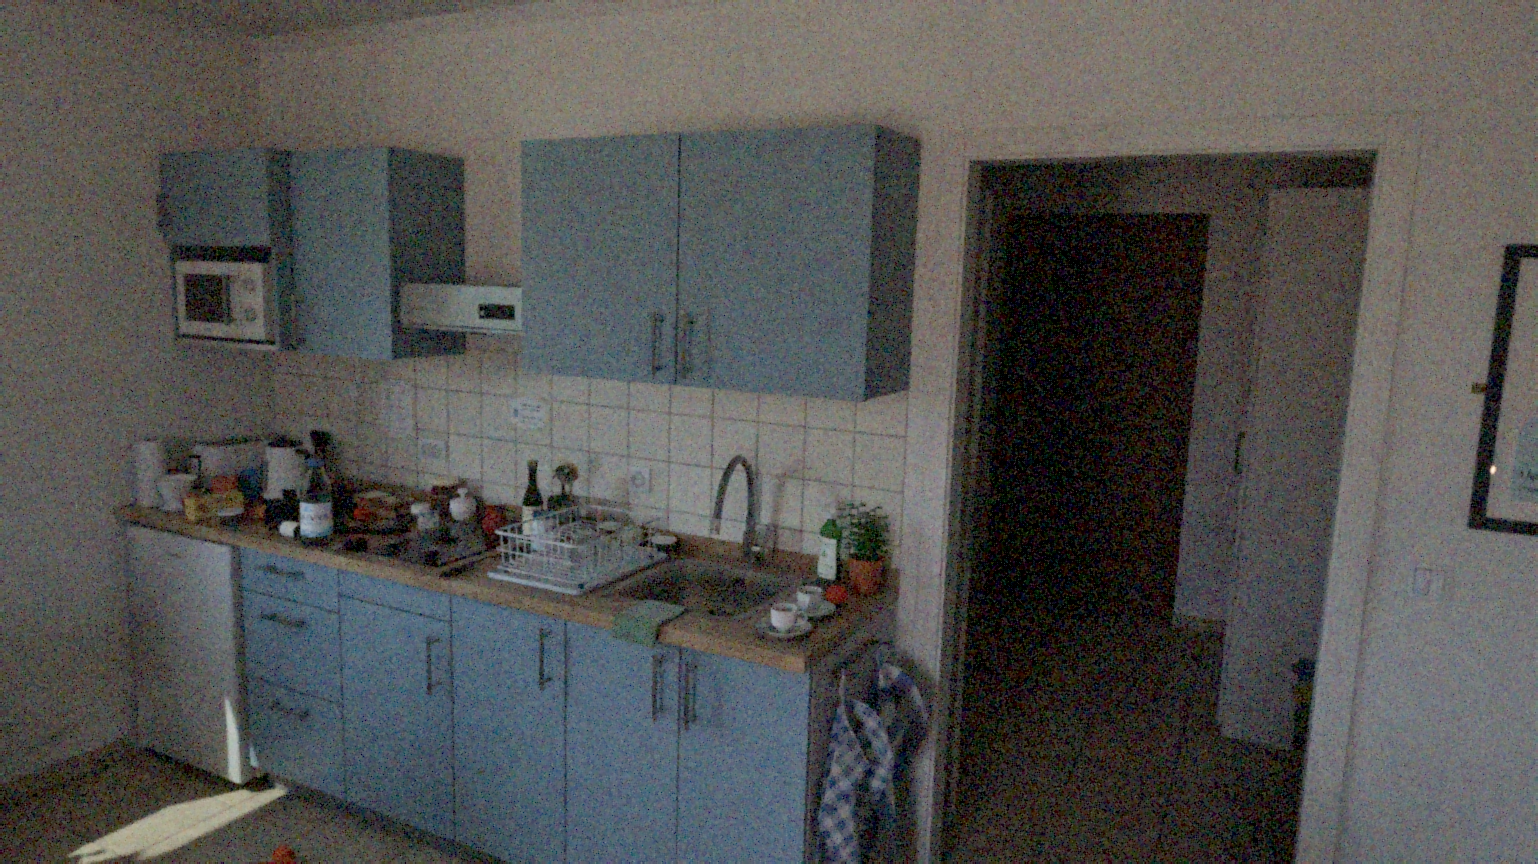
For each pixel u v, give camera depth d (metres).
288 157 3.211
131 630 3.458
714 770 2.400
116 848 2.940
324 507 2.946
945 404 2.618
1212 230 4.880
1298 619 3.744
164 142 3.404
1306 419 3.655
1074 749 3.762
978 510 5.587
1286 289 3.636
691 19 2.843
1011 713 4.063
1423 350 2.131
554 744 2.627
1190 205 4.912
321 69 3.542
